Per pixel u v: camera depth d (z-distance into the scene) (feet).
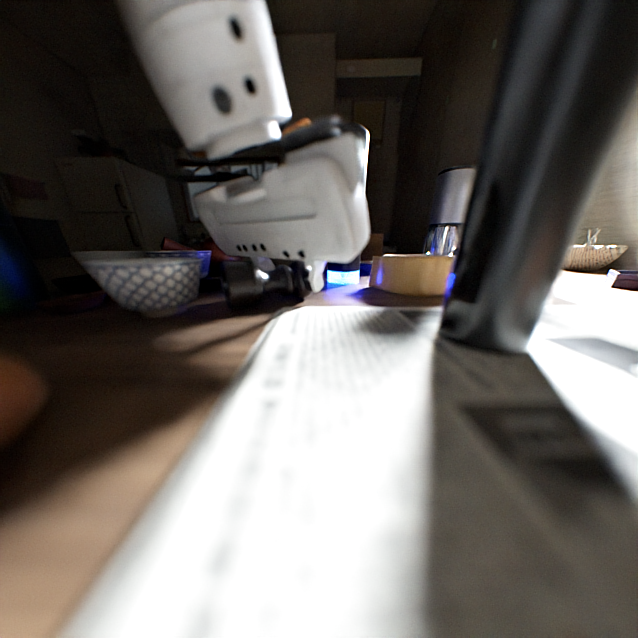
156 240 7.129
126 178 6.047
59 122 6.085
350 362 0.377
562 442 0.222
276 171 0.486
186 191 8.012
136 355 0.420
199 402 0.292
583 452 0.211
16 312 0.705
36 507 0.175
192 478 0.189
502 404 0.276
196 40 0.346
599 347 0.428
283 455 0.209
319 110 5.922
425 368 0.358
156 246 7.132
